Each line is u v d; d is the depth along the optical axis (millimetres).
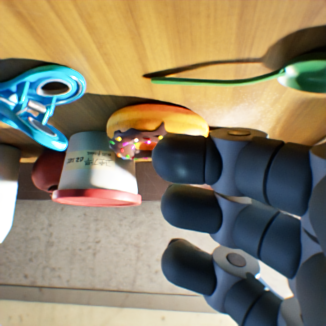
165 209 142
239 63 206
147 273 483
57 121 326
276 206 104
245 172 106
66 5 157
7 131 364
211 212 135
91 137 348
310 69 205
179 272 141
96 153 341
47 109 243
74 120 321
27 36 183
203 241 483
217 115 298
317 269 94
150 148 319
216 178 118
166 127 260
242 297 128
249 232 123
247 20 164
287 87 238
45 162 410
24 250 523
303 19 162
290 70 208
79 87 235
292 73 211
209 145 117
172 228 495
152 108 262
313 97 254
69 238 516
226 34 176
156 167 125
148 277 481
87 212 523
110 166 340
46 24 172
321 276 91
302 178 91
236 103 269
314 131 336
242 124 320
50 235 523
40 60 208
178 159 118
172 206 139
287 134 349
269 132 343
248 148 108
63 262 507
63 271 503
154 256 488
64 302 487
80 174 333
